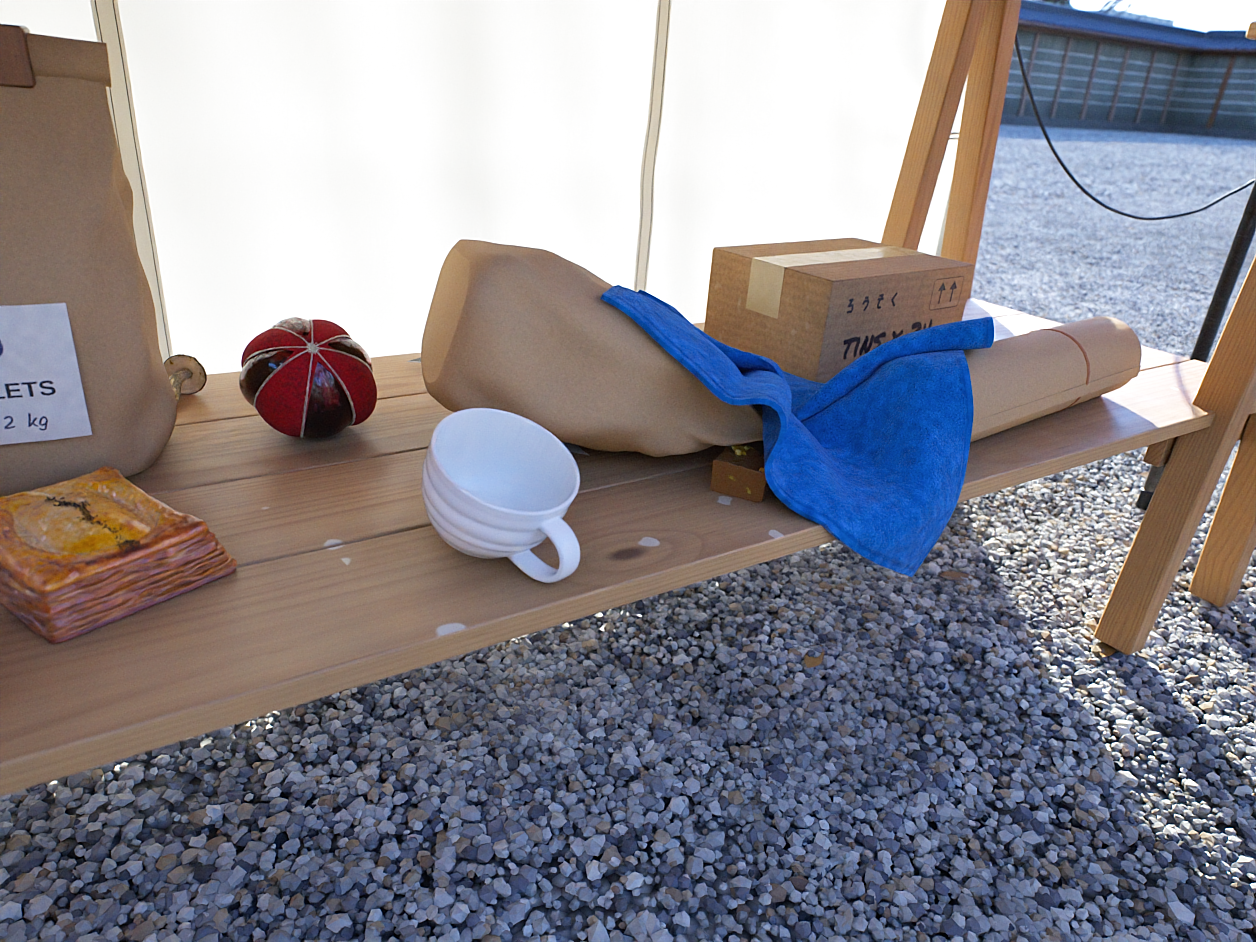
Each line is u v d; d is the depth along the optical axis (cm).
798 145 128.5
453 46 95.1
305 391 63.5
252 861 67.4
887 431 69.5
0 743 37.0
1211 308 126.5
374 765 77.3
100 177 53.1
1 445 53.7
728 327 98.2
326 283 98.0
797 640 99.3
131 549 45.9
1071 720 90.6
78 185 52.1
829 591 111.3
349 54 90.4
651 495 63.3
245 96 87.4
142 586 46.2
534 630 49.6
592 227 114.5
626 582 52.4
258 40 85.7
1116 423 85.6
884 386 70.6
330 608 47.6
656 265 121.9
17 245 50.8
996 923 67.1
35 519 47.9
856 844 73.2
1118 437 81.9
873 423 70.7
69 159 51.9
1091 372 83.0
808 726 86.5
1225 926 68.7
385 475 63.2
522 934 65.1
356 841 69.7
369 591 49.4
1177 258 393.0
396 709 86.5
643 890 69.4
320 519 56.6
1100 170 899.1
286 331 64.3
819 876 70.5
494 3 96.7
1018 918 67.5
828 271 89.3
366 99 92.9
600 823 73.0
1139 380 100.0
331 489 60.6
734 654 97.0
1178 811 80.5
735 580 112.1
